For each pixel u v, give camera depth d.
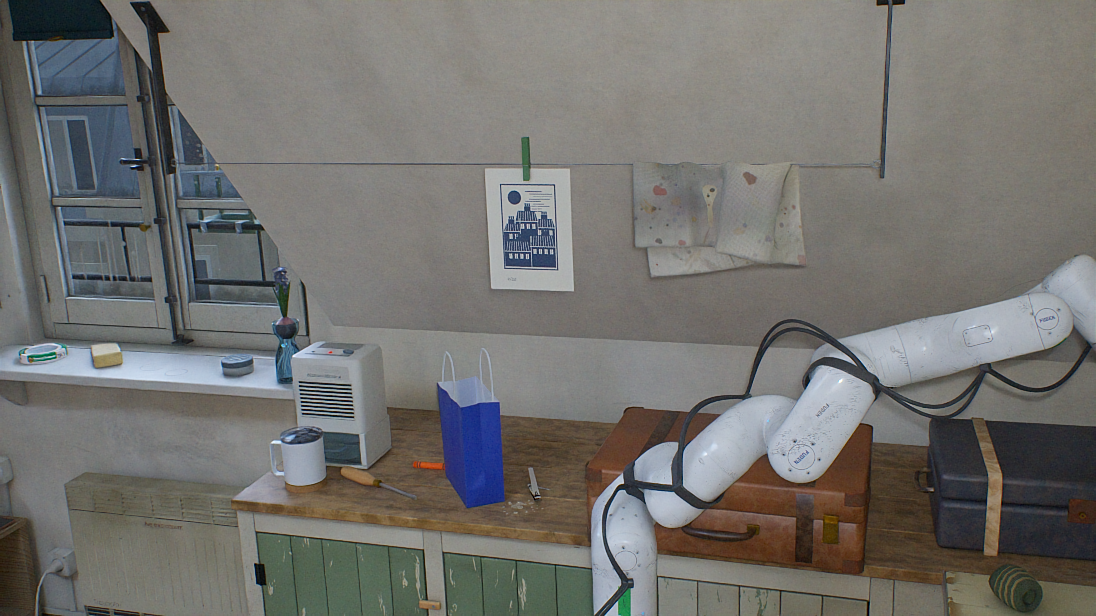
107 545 3.074
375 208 2.335
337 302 2.715
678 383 2.590
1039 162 1.844
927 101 1.775
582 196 2.160
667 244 1.781
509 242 1.877
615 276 2.378
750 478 1.948
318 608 2.346
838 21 1.672
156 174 2.906
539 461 2.445
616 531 1.574
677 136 1.959
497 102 1.975
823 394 1.445
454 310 2.637
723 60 1.784
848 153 1.912
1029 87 1.711
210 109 2.156
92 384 2.821
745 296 2.347
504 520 2.164
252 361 2.797
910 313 2.284
